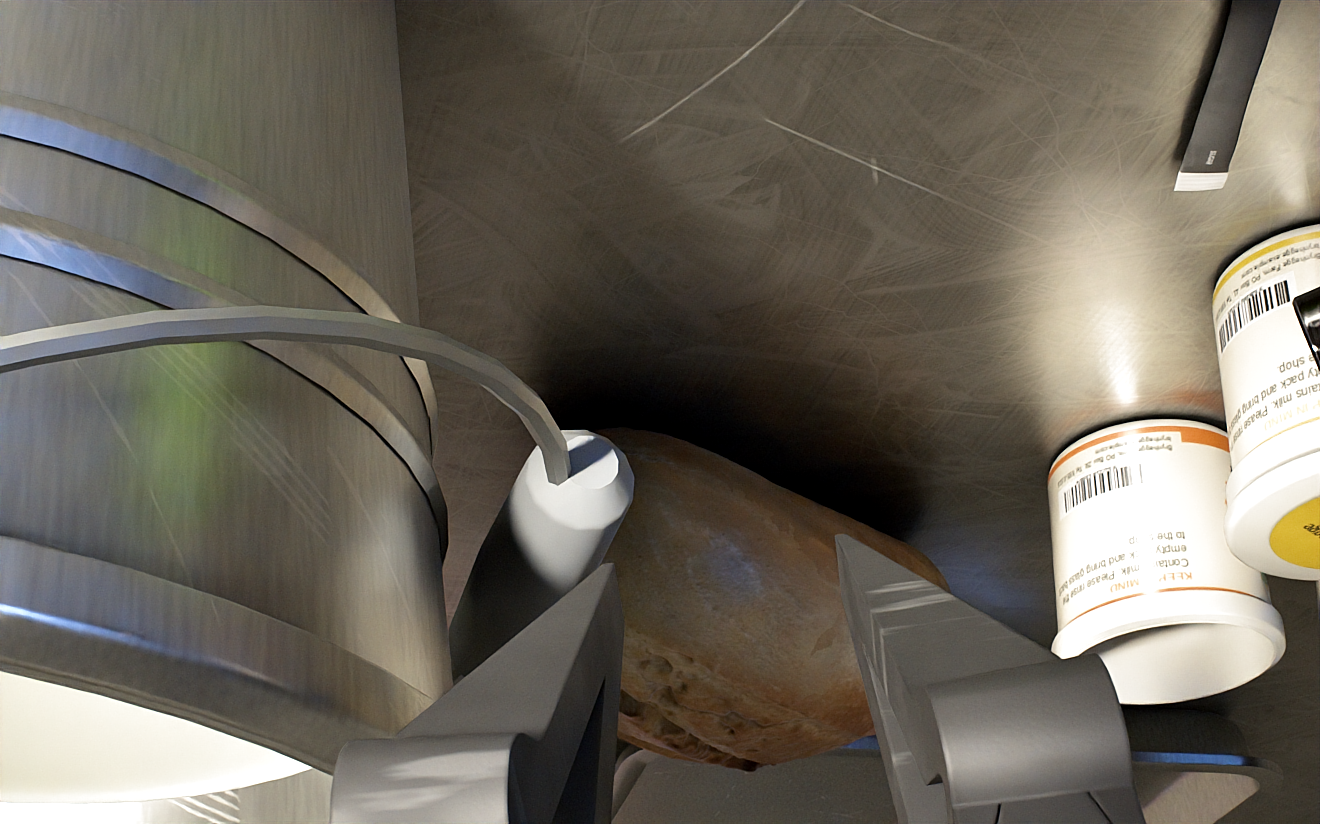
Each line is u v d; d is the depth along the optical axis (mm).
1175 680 630
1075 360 582
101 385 284
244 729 270
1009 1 450
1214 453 606
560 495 355
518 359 574
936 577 640
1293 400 504
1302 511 503
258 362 309
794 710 590
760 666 578
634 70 468
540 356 573
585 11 450
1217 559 586
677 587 571
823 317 559
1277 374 510
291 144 339
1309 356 506
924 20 455
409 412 352
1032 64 469
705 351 573
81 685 257
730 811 901
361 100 370
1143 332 570
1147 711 806
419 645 325
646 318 558
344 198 349
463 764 224
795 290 548
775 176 504
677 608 572
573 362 576
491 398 592
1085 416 609
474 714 249
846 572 285
